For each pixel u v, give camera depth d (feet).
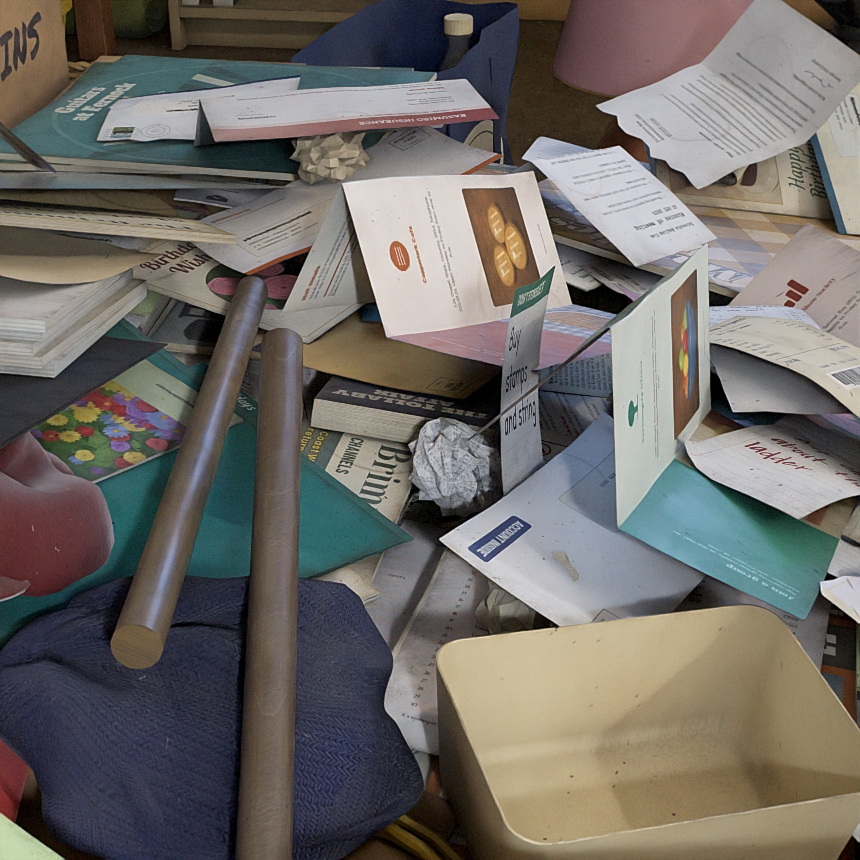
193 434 2.770
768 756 2.562
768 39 4.853
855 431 3.150
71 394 2.787
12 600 2.554
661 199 4.272
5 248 3.329
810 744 2.453
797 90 4.747
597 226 3.959
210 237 3.308
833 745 2.396
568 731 2.569
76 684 2.235
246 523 2.833
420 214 3.382
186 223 3.469
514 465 2.943
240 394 3.229
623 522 2.602
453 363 3.439
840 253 3.632
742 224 4.505
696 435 3.042
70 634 2.357
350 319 3.656
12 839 1.869
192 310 3.798
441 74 5.501
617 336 2.517
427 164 3.937
